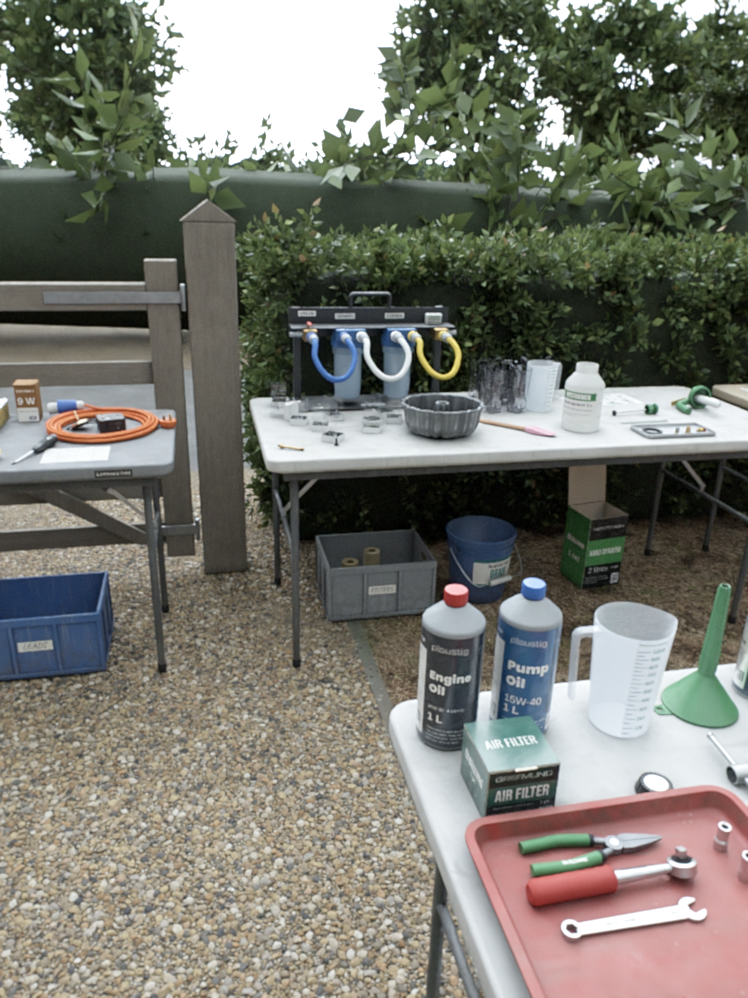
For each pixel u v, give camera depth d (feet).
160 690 7.928
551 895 2.697
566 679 8.277
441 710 3.412
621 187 26.665
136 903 5.558
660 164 155.293
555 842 2.952
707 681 3.744
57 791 6.575
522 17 141.195
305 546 11.254
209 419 9.550
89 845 6.038
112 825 6.233
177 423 9.534
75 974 5.046
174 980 5.025
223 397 9.487
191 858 5.932
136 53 22.699
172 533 10.030
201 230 8.737
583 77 144.764
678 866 2.807
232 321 9.177
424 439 7.973
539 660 3.400
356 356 8.165
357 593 9.153
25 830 6.163
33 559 10.615
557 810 3.040
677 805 3.145
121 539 10.012
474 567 9.513
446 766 3.403
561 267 10.336
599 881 2.740
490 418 8.795
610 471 11.525
